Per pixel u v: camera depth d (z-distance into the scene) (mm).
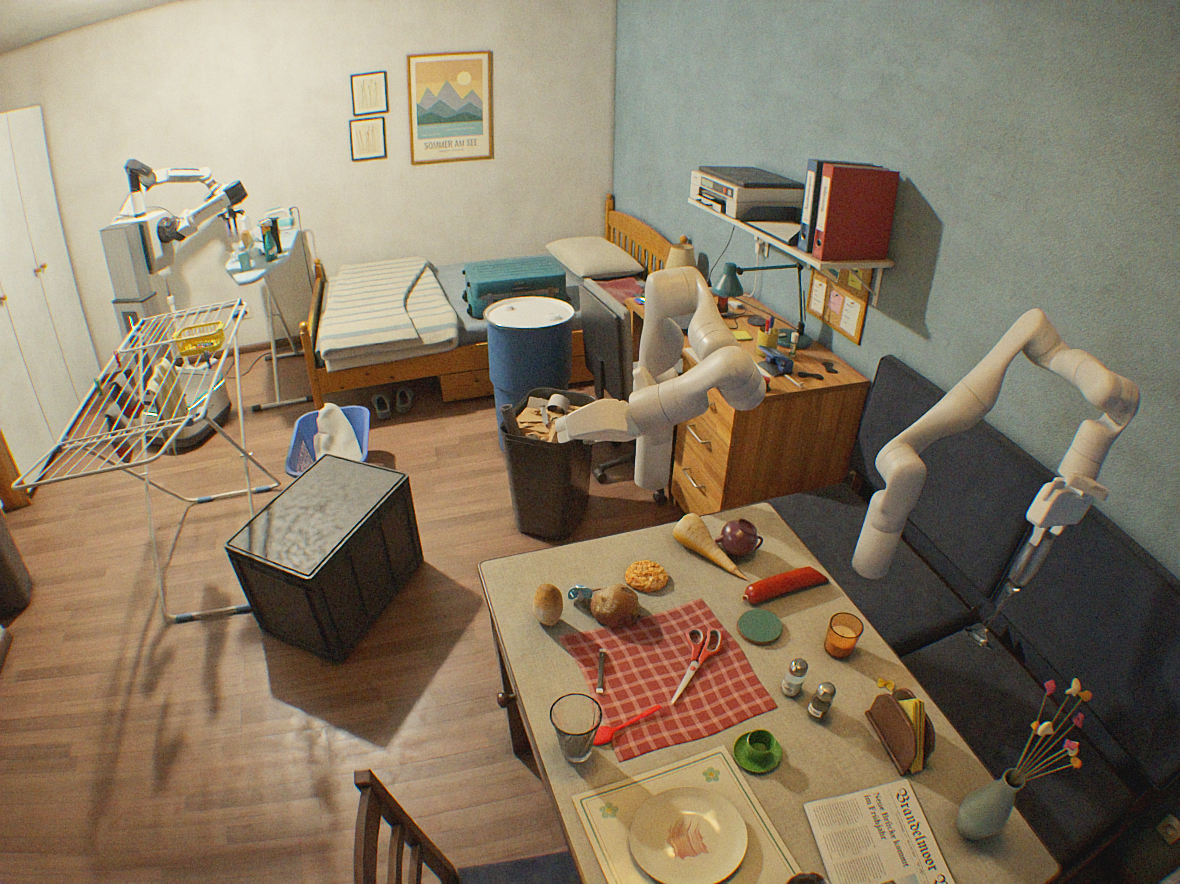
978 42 1475
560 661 1282
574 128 4179
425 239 4281
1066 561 1465
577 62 3924
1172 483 1224
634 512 2867
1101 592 1354
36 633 2047
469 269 3582
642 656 1295
